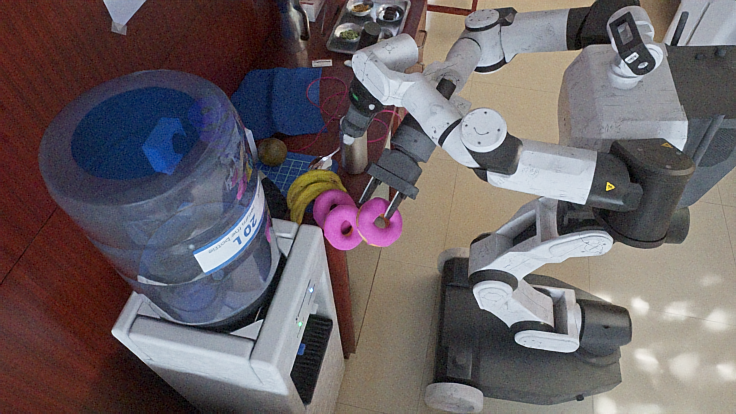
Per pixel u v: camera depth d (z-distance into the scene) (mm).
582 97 923
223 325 958
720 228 2274
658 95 874
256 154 1289
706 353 1934
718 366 1905
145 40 1025
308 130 1379
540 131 2627
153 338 939
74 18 834
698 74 892
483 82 2852
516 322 1666
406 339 1961
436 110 885
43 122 809
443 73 1074
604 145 868
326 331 1367
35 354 879
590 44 1039
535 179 821
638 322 2007
